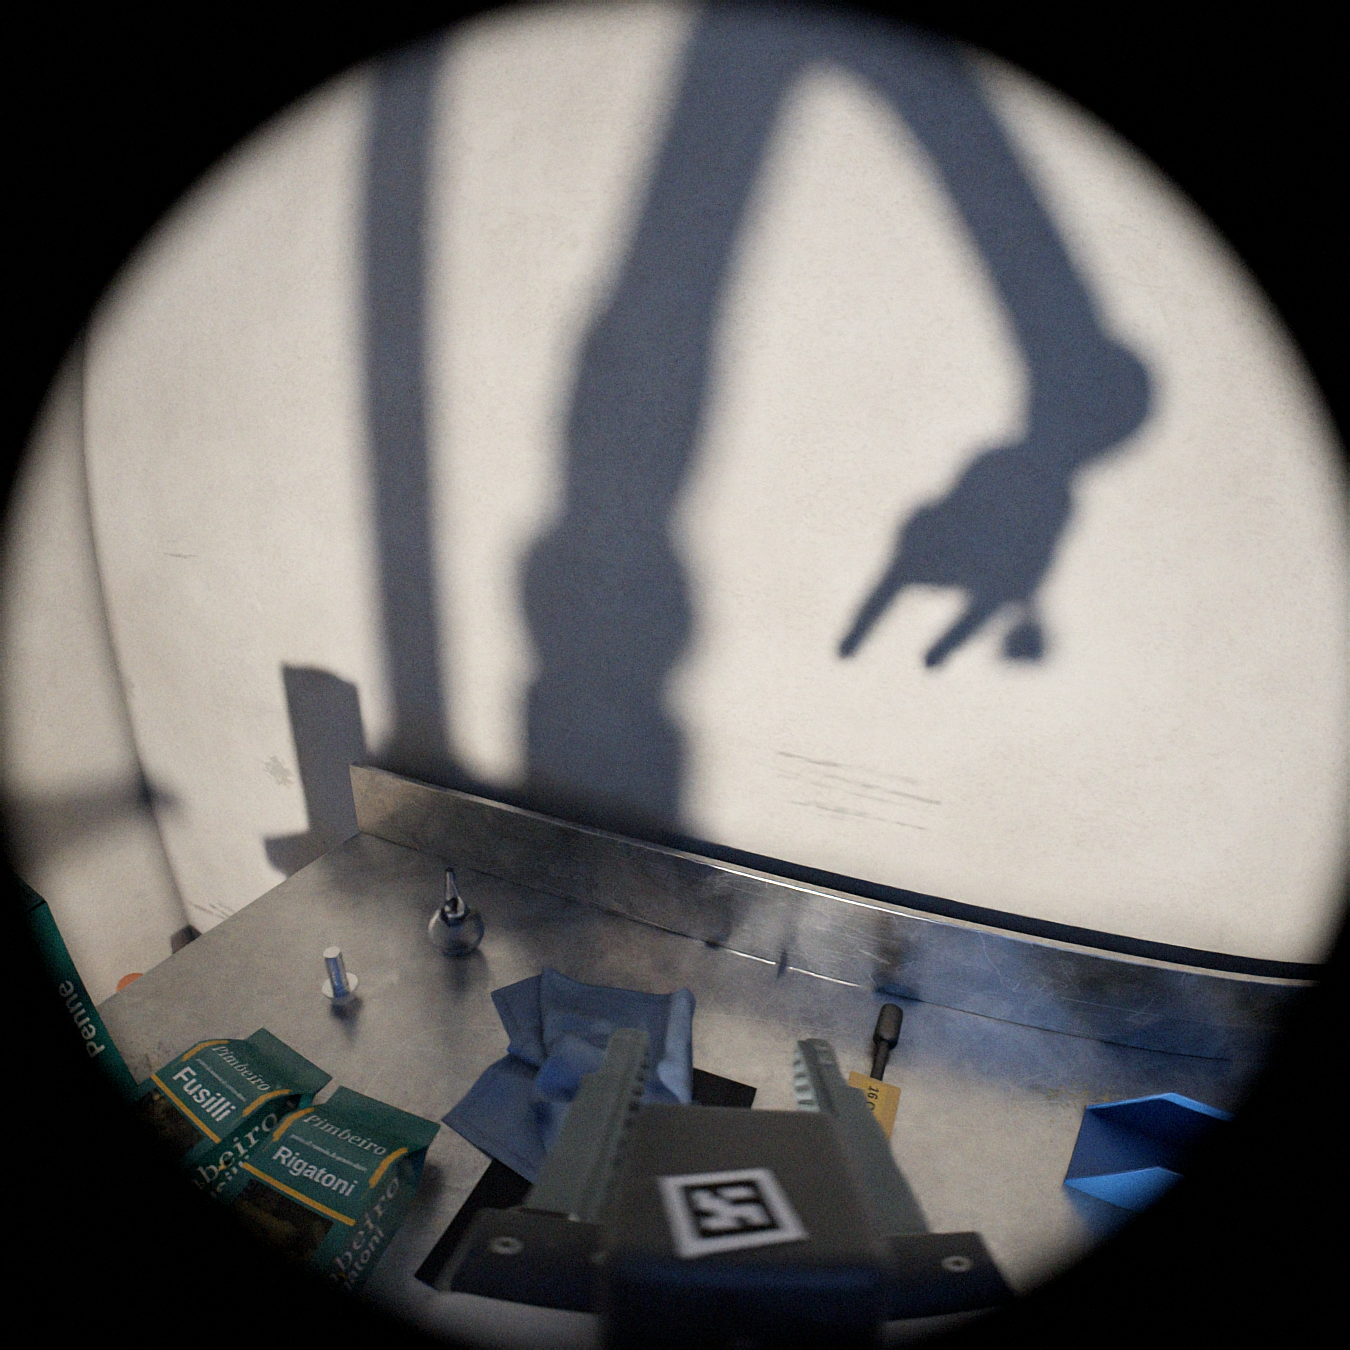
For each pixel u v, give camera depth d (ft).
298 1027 1.631
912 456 1.576
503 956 1.991
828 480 1.665
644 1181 0.226
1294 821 1.478
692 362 1.690
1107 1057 1.668
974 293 1.408
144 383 2.491
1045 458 1.468
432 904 2.201
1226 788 1.529
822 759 1.915
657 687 2.038
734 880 1.999
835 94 1.354
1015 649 1.629
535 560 2.051
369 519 2.241
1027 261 1.344
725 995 1.899
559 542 2.000
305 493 2.316
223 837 3.308
